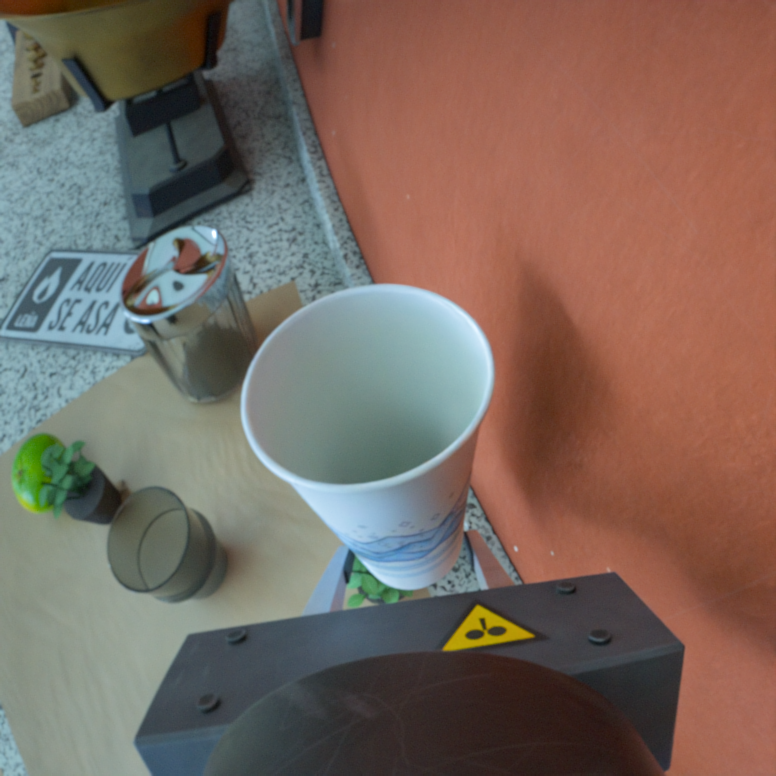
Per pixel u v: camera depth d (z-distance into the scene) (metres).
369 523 0.160
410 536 0.186
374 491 0.132
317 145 0.358
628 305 0.150
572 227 0.149
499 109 0.138
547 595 0.144
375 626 0.118
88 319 0.253
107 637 0.269
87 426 0.264
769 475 0.143
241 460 0.358
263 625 0.110
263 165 0.367
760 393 0.130
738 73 0.078
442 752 0.053
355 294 0.144
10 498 0.204
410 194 0.236
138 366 0.297
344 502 0.139
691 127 0.095
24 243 0.176
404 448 0.240
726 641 0.209
